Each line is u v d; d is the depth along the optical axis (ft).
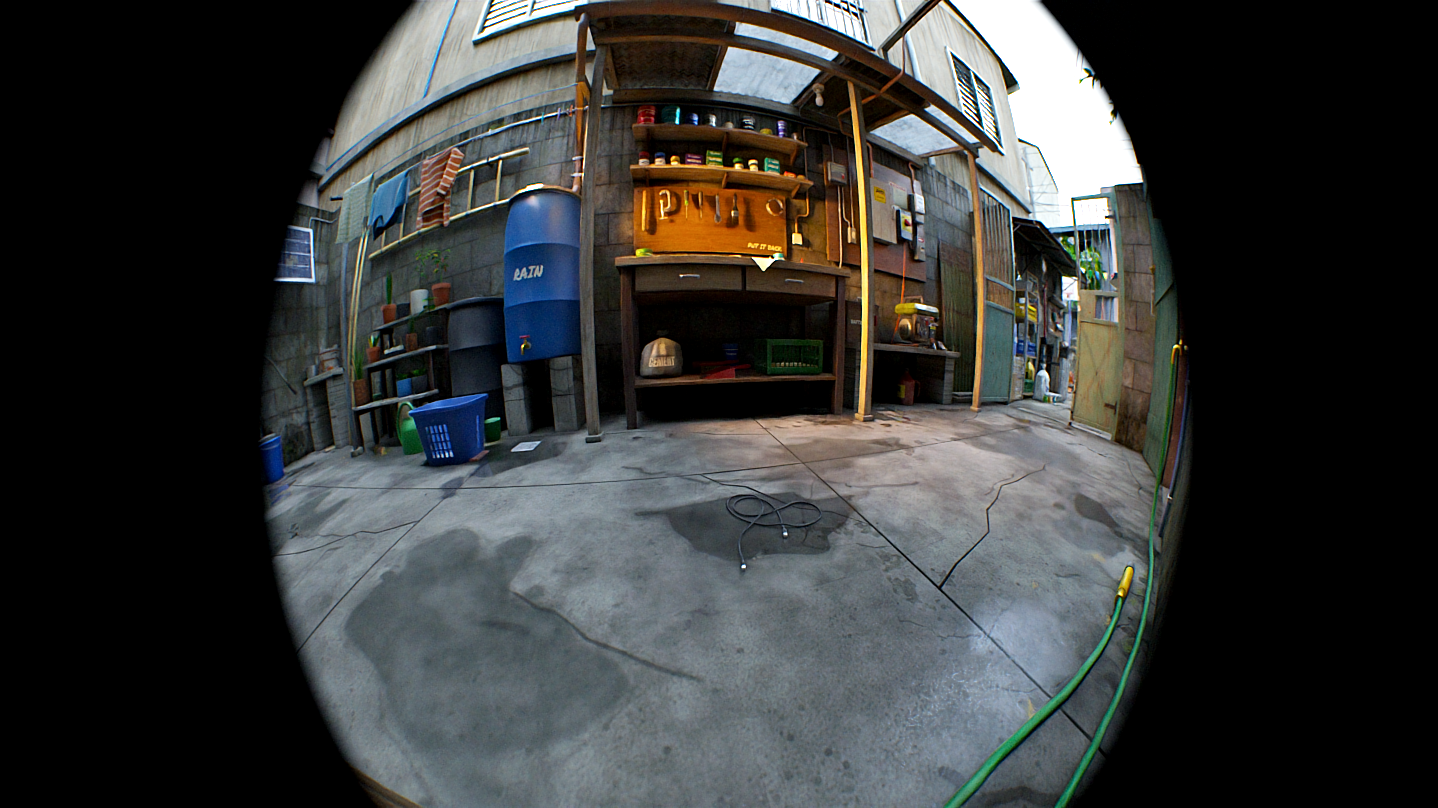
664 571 2.116
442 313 5.156
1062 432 4.877
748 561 2.226
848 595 1.818
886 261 7.942
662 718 1.121
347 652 0.670
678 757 0.955
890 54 6.919
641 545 2.399
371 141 3.360
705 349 7.515
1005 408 7.539
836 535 2.471
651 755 0.951
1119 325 3.371
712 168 6.056
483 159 5.082
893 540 2.311
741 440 4.980
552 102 5.551
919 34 6.779
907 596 1.713
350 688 0.518
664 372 6.175
